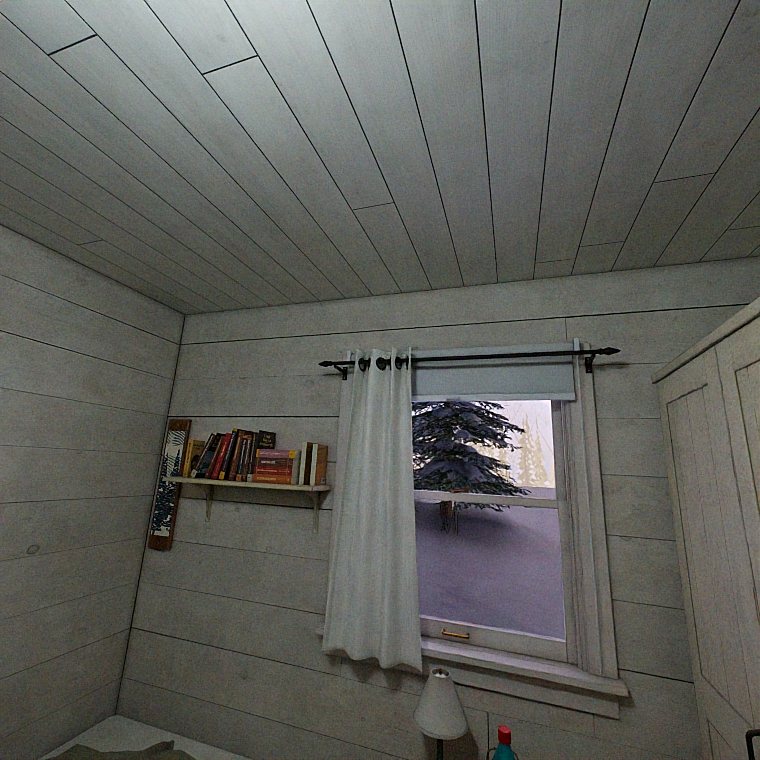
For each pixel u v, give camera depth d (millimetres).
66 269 1625
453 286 1717
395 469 1491
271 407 1883
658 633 1233
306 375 1863
